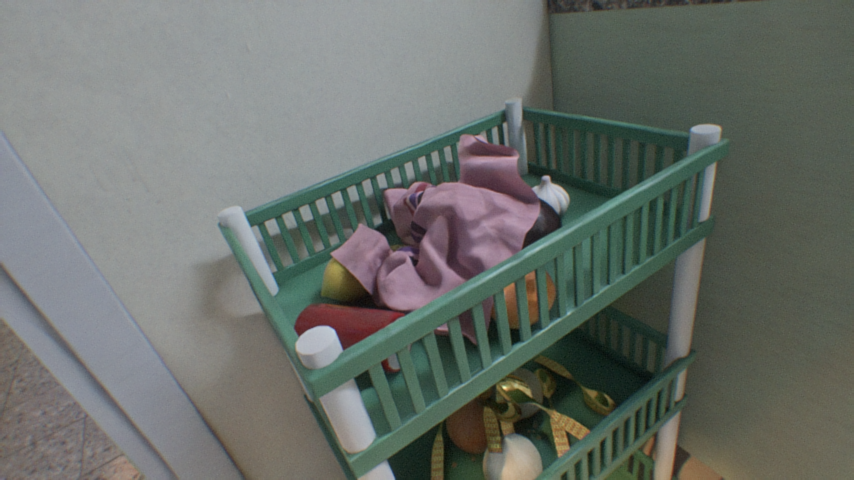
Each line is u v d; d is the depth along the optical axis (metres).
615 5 0.579
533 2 0.651
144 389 0.532
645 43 0.567
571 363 0.722
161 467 0.589
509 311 0.376
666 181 0.396
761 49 0.467
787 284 0.548
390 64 0.568
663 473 0.702
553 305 0.427
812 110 0.454
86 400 0.511
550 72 0.715
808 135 0.465
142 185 0.470
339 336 0.379
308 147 0.549
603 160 0.703
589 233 0.362
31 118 0.405
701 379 0.728
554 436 0.606
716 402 0.722
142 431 0.549
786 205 0.511
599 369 0.702
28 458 1.276
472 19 0.608
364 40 0.540
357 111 0.567
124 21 0.416
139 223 0.481
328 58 0.525
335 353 0.274
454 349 0.328
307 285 0.538
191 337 0.554
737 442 0.721
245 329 0.589
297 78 0.515
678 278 0.517
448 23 0.591
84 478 1.179
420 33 0.575
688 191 0.428
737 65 0.492
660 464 0.695
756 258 0.567
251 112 0.501
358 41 0.537
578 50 0.654
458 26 0.600
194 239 0.516
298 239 0.584
